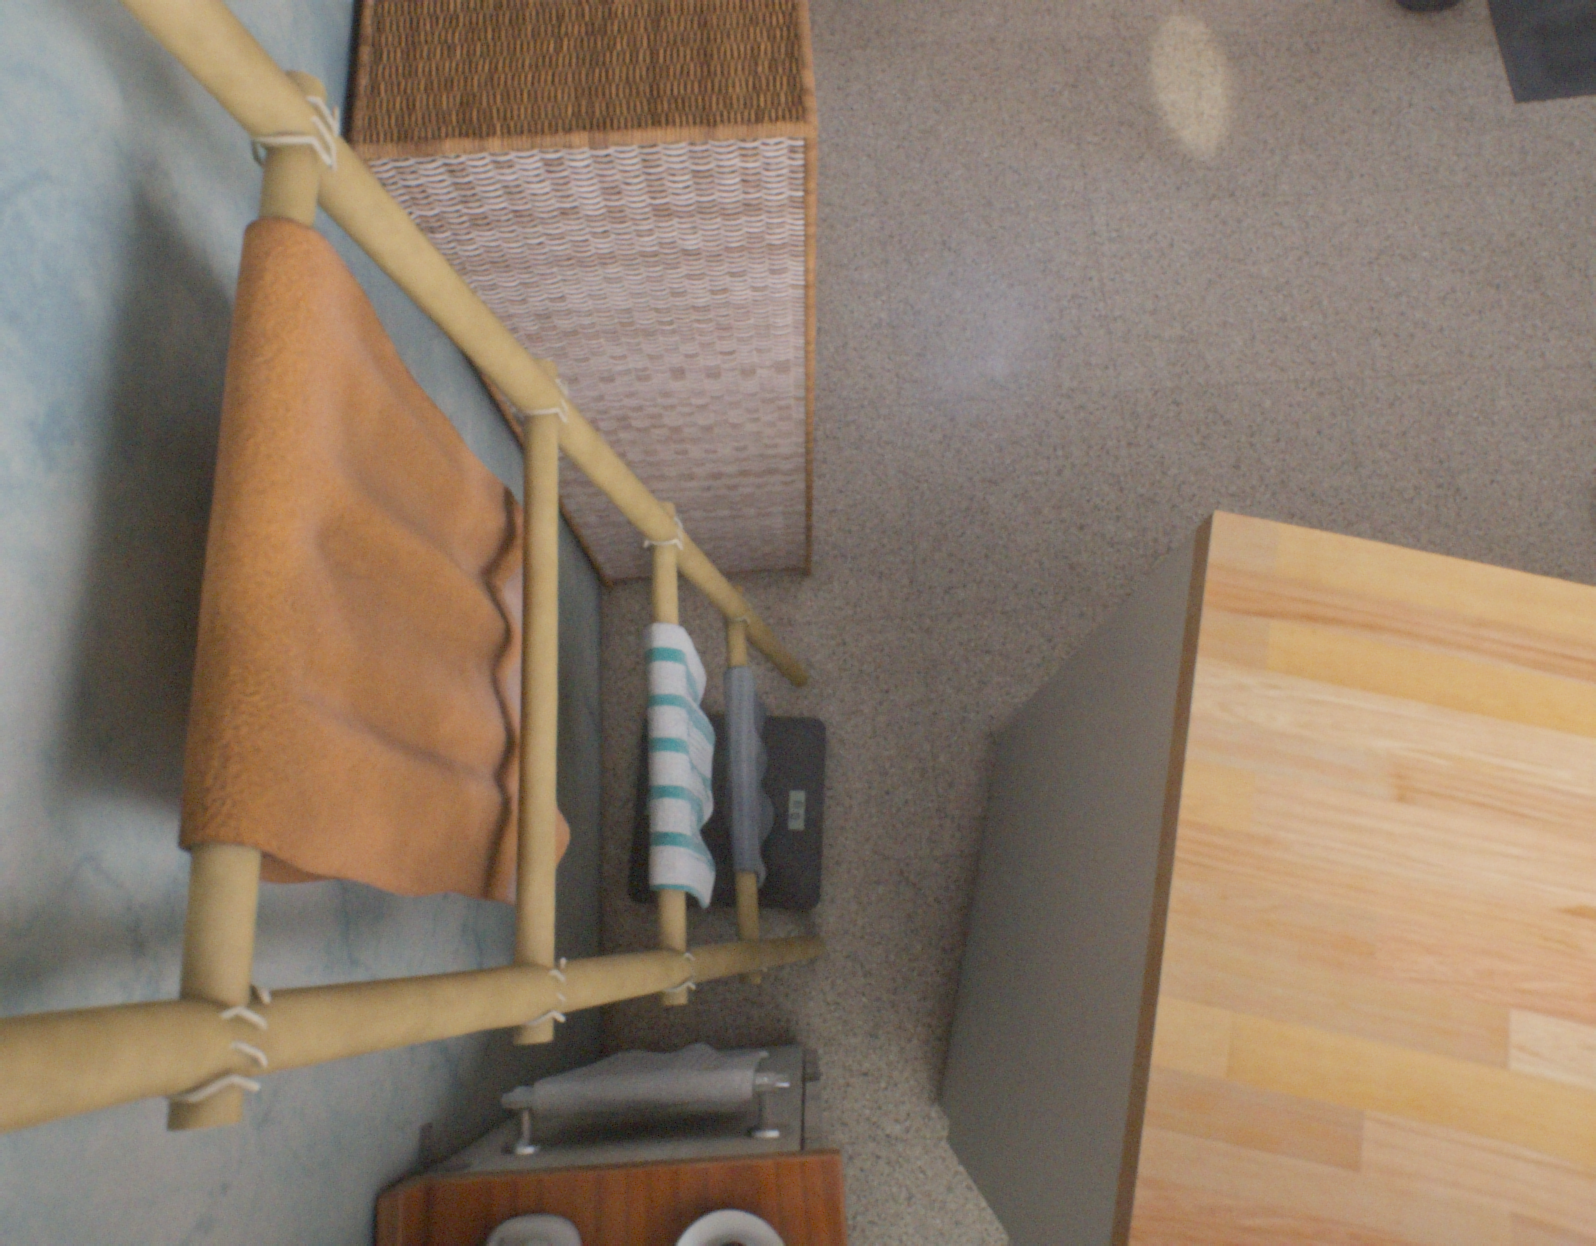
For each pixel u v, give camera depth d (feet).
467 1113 3.094
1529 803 2.468
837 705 5.631
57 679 1.469
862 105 6.763
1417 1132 2.263
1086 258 6.439
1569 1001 2.341
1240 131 6.718
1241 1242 2.201
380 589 1.850
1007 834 4.713
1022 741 4.817
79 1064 1.054
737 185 2.772
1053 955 3.399
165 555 1.752
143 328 1.722
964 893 5.353
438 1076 2.877
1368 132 6.723
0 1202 1.340
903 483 6.008
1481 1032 2.322
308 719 1.482
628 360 3.570
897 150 6.663
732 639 4.268
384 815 1.739
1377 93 6.814
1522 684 2.551
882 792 5.498
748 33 2.670
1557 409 6.157
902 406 6.149
